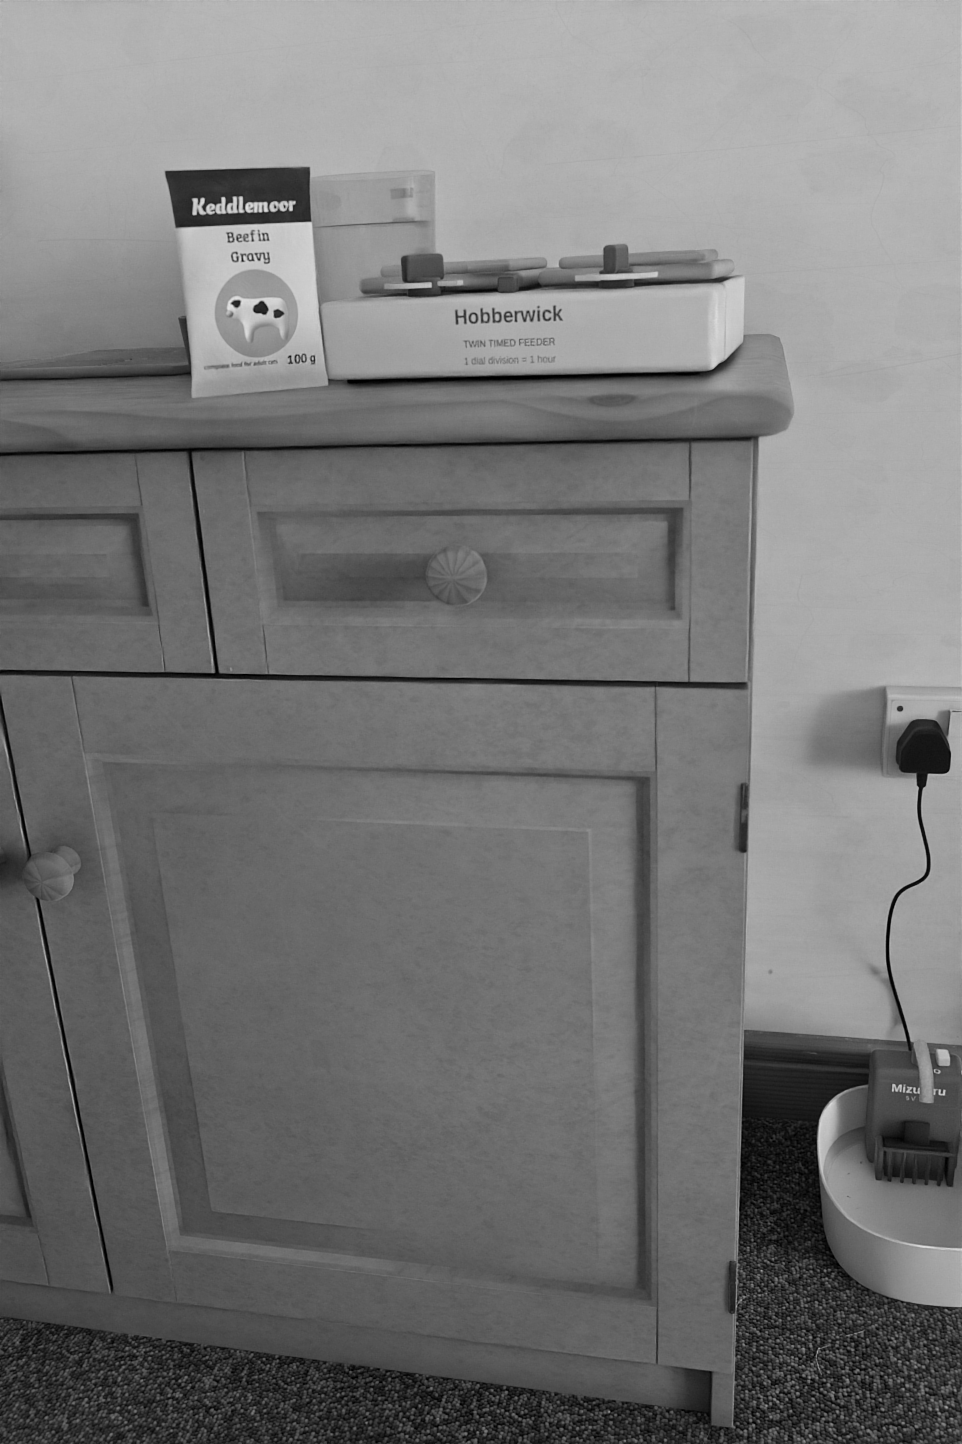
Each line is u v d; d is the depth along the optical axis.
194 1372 1.144
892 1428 1.055
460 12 1.124
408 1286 1.055
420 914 0.929
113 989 1.010
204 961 0.983
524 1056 0.954
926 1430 1.052
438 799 0.898
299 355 0.864
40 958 1.014
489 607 0.844
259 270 0.834
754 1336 1.151
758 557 1.236
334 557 0.847
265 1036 0.997
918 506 1.190
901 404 1.162
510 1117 0.976
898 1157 1.304
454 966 0.939
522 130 1.147
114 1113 1.055
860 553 1.215
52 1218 1.112
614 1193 0.985
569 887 0.897
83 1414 1.108
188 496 0.852
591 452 0.788
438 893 0.920
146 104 1.206
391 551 0.838
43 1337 1.190
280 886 0.946
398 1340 1.123
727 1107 0.932
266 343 0.852
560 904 0.903
